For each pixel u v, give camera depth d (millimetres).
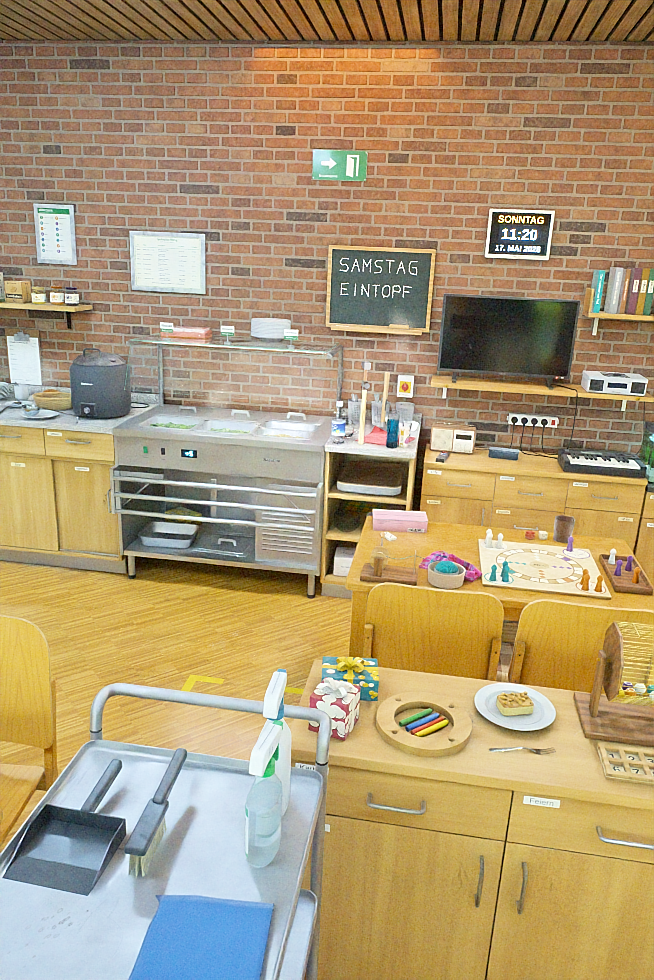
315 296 4219
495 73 3738
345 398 4372
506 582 2588
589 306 3833
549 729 1702
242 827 1293
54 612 3794
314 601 4039
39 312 4515
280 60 3878
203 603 3960
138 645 3516
